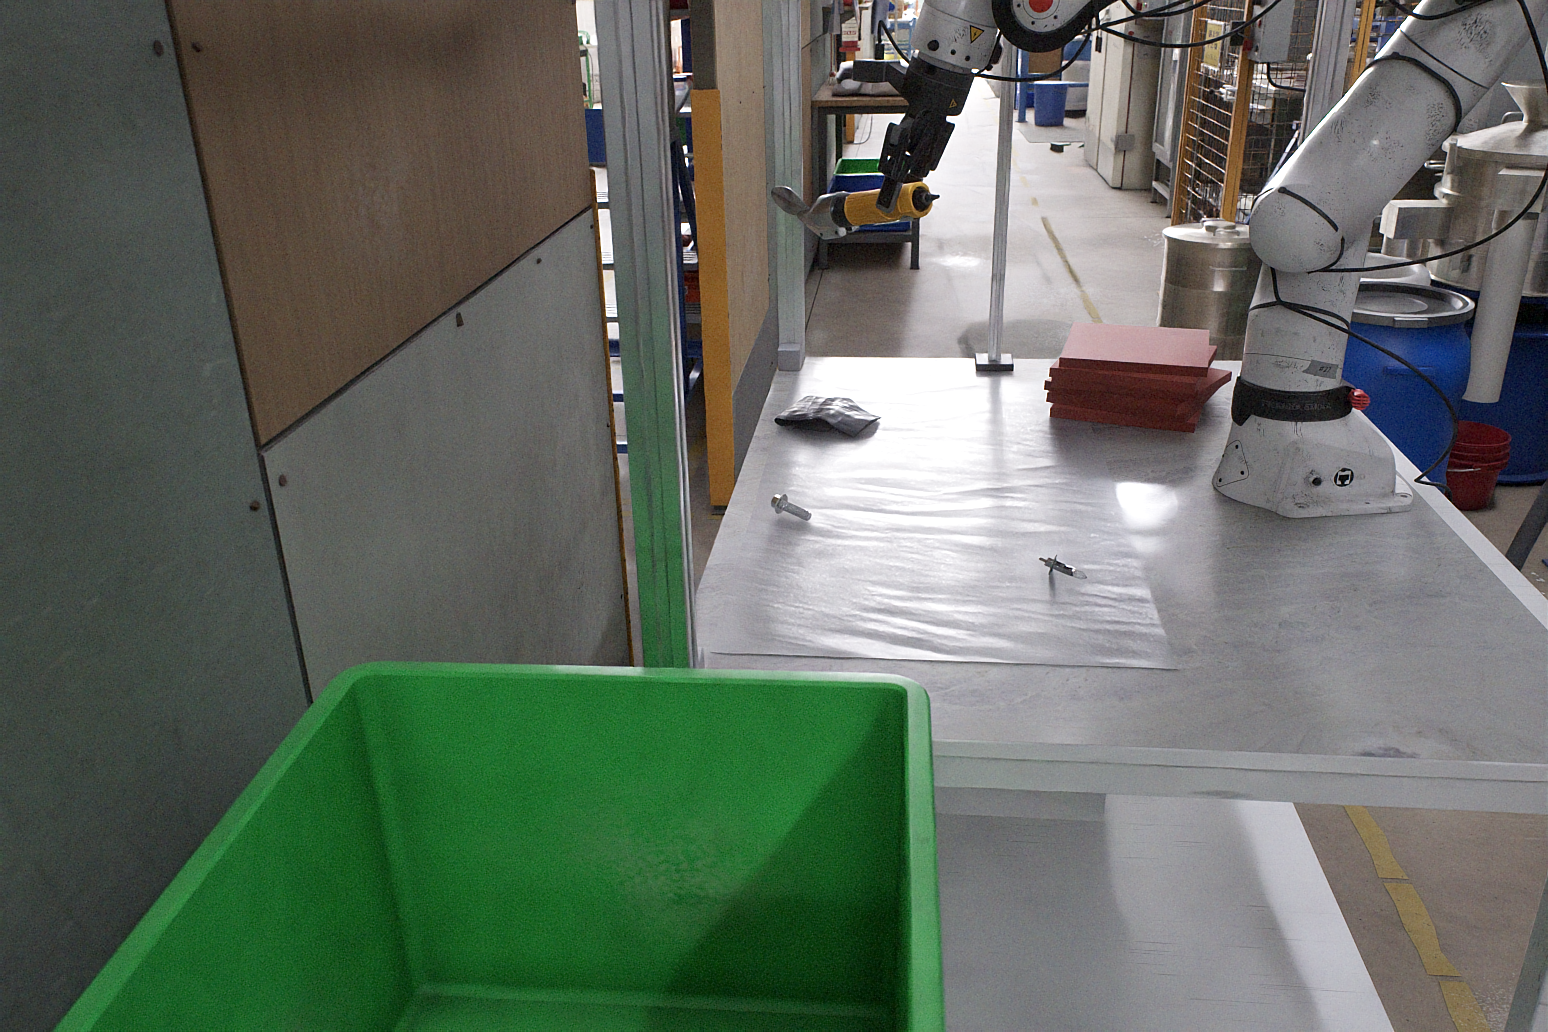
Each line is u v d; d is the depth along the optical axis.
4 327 0.634
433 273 1.206
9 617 0.641
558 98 1.626
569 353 1.702
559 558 1.672
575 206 1.719
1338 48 1.791
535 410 1.550
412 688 0.890
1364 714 1.071
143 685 0.755
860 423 1.746
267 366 0.895
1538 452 3.451
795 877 0.926
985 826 1.778
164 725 0.778
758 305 3.894
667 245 0.915
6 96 0.632
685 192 3.806
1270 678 1.128
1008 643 1.195
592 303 1.823
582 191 1.755
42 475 0.663
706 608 1.277
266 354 0.893
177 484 0.787
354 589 1.045
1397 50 1.272
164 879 0.781
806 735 0.876
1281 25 4.097
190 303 0.797
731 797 0.903
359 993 0.893
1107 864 1.697
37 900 0.666
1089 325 1.901
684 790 0.904
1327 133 1.319
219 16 0.825
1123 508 1.487
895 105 5.804
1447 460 2.983
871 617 1.250
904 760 0.799
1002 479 1.578
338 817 0.856
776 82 1.890
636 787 0.906
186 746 0.802
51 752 0.675
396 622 1.133
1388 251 3.432
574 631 1.756
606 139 0.882
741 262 3.471
